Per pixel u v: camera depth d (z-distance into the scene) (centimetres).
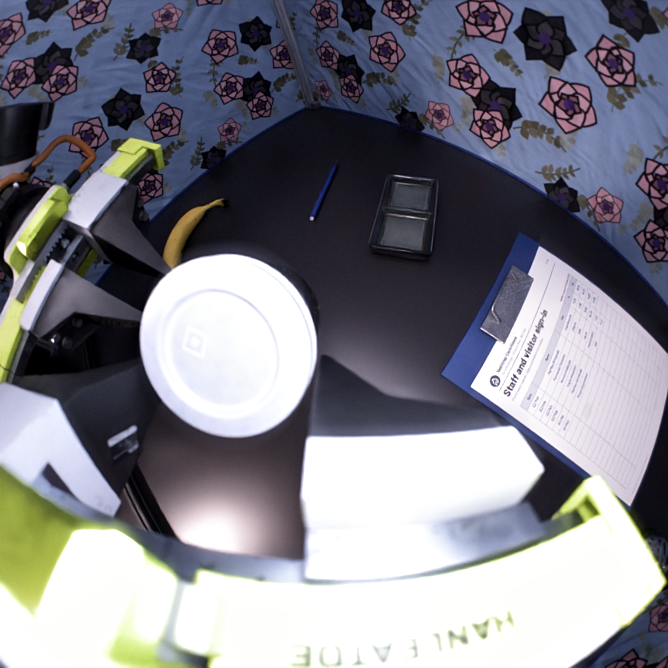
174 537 23.9
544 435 20.3
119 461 5.8
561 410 20.6
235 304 7.4
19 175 6.5
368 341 28.1
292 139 46.1
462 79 24.5
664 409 15.9
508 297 25.7
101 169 11.0
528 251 27.3
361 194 35.9
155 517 24.9
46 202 7.5
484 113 27.2
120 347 36.0
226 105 39.7
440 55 22.9
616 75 7.6
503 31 13.6
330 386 6.6
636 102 8.0
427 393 25.0
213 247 38.3
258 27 28.4
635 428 16.9
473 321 26.1
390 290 29.6
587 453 18.2
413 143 38.8
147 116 30.6
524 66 16.2
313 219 35.2
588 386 20.5
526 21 10.2
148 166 13.2
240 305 7.4
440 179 34.4
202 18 20.9
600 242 25.7
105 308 9.9
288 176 41.0
